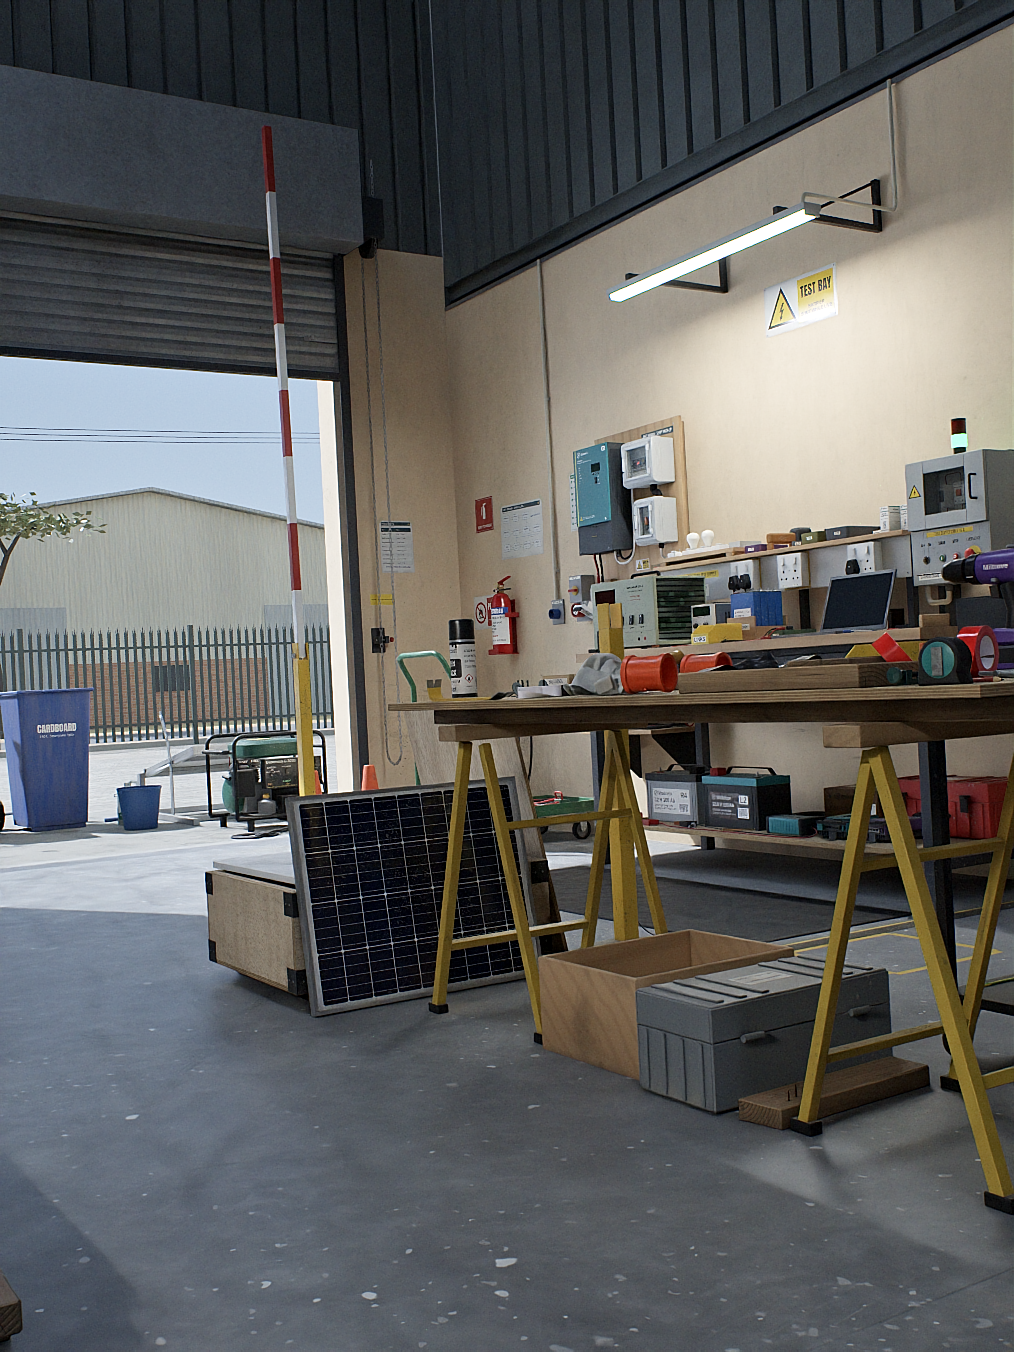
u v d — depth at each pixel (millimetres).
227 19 7629
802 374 5837
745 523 6168
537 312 7474
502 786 3867
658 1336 1698
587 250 7073
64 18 7162
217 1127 2615
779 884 5214
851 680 2194
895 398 5421
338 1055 3088
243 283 7537
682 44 6405
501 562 7879
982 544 4749
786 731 6003
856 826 2274
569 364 7245
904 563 5114
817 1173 2217
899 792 2184
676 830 5637
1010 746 5037
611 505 6686
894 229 5391
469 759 3290
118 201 6920
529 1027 3250
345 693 7908
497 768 4020
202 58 7560
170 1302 1865
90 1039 3353
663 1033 2635
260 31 7729
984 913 2532
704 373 6358
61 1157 2487
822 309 5724
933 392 5265
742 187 6097
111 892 5944
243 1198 2238
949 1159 2249
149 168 7008
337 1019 3428
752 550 5776
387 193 8115
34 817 9003
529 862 3888
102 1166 2428
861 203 5252
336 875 3559
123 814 8795
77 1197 2281
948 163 5163
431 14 8296
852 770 5690
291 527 5798
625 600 5886
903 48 5360
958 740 5232
